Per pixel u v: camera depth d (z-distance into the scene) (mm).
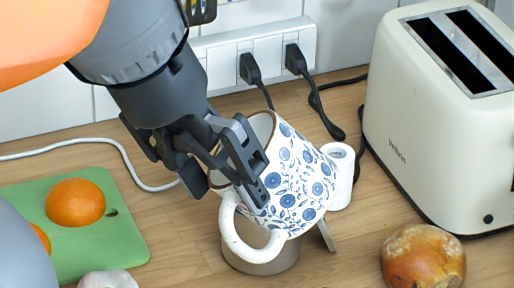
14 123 1643
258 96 1755
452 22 1565
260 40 1682
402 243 1441
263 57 1701
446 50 1549
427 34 1586
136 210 1557
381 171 1632
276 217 1092
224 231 1068
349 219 1555
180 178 1103
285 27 1702
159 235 1522
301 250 1508
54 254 1477
